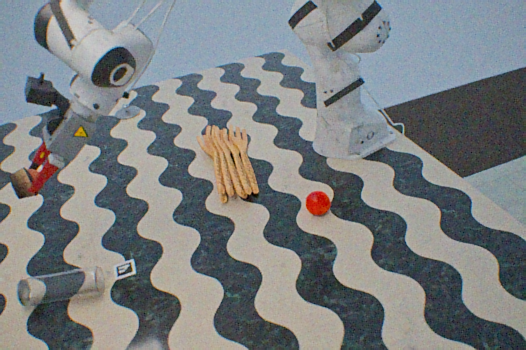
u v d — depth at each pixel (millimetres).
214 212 1106
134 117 1546
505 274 866
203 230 1060
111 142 1430
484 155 2672
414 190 1087
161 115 1536
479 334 774
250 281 923
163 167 1287
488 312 805
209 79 1722
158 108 1579
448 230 974
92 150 1404
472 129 2896
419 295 852
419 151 1208
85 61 794
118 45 810
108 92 901
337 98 1131
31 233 1123
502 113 3004
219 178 1150
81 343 852
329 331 814
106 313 902
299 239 1001
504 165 2571
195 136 1402
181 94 1647
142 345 835
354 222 1024
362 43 1002
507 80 3348
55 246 1075
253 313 862
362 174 1158
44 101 866
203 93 1633
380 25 986
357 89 1143
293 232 1020
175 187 1205
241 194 1105
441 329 791
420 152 1204
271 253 977
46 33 798
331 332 812
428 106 3178
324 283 899
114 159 1349
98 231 1100
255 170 1225
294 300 875
